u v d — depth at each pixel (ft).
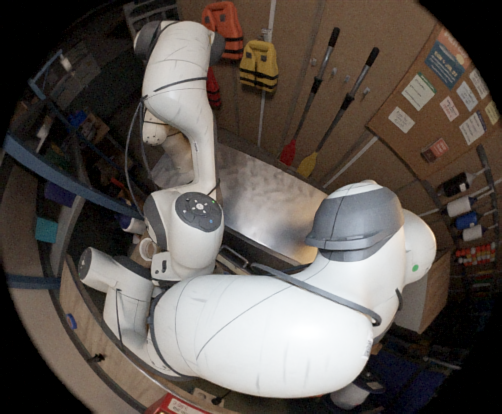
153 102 0.470
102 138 2.818
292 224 2.195
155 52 0.327
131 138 5.934
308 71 2.173
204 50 0.435
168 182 2.295
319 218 0.414
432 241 0.294
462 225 1.133
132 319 0.474
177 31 0.290
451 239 1.862
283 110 3.583
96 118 3.015
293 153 4.537
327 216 0.381
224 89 3.879
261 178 2.379
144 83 0.410
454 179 1.104
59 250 0.611
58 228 0.679
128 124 6.295
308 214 2.249
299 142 4.329
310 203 2.301
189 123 0.661
